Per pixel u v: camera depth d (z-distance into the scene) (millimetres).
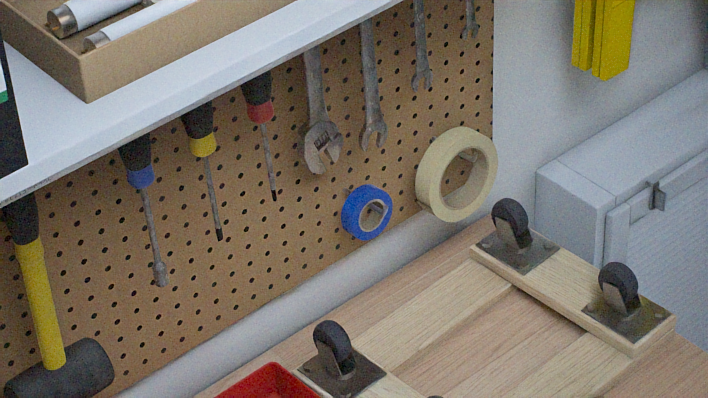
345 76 1909
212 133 1730
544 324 2086
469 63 2047
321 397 1966
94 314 1820
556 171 2280
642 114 2368
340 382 1971
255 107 1757
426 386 2014
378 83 1953
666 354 2038
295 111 1881
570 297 2068
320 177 1962
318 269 2039
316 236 2007
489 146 2062
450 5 1973
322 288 2097
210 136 1728
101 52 1367
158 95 1389
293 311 2080
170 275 1870
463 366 2037
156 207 1807
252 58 1432
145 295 1859
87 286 1793
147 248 1827
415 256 2195
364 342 2050
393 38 1934
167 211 1820
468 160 2026
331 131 1858
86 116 1371
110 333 1850
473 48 2039
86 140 1352
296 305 2078
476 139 2042
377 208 1959
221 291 1940
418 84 1923
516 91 2174
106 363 1760
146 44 1395
